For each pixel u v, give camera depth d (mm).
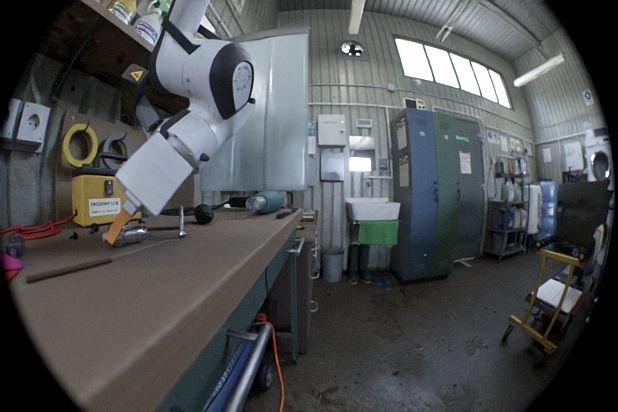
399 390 487
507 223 1516
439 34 1857
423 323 975
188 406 59
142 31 220
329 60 2050
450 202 1515
